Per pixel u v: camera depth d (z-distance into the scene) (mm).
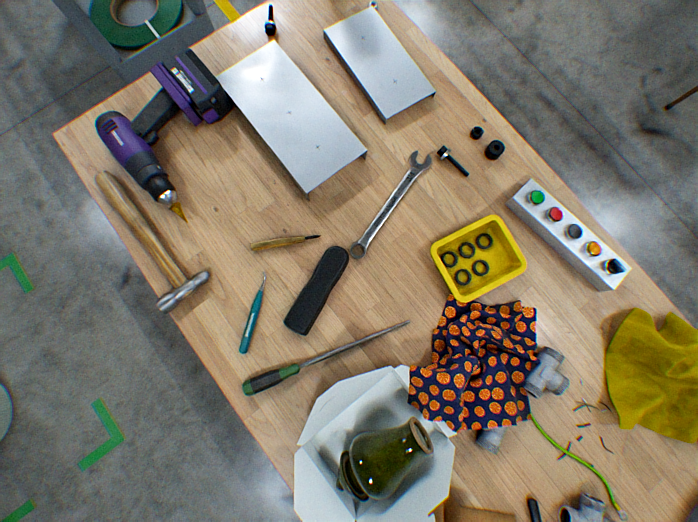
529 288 659
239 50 744
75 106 1673
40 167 1611
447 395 542
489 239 667
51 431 1398
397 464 512
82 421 1408
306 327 619
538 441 608
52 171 1608
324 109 675
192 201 678
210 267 655
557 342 641
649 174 1664
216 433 1411
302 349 630
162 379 1446
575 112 1719
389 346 634
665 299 660
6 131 1642
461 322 611
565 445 608
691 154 1690
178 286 626
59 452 1384
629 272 669
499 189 695
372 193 689
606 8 1843
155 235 664
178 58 650
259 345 630
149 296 1509
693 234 1612
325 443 601
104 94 1688
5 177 1598
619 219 1618
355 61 719
